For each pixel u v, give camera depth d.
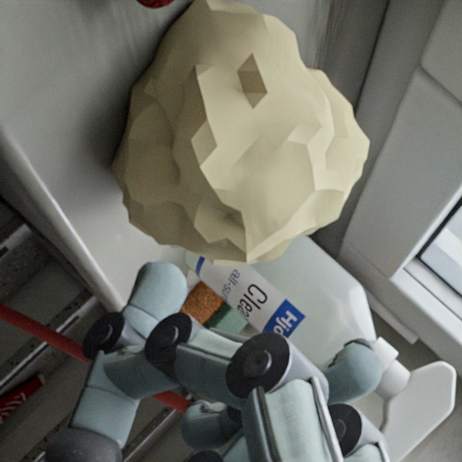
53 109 0.189
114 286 0.329
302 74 0.205
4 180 1.266
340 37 0.327
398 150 0.401
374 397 0.680
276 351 0.133
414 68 0.366
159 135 0.211
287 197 0.205
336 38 0.323
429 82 0.335
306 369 0.135
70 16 0.168
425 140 0.374
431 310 0.567
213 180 0.194
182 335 0.153
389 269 0.548
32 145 0.194
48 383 2.064
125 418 0.163
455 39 0.299
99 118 0.211
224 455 0.175
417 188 0.419
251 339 0.138
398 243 0.499
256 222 0.206
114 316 0.172
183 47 0.198
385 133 0.436
